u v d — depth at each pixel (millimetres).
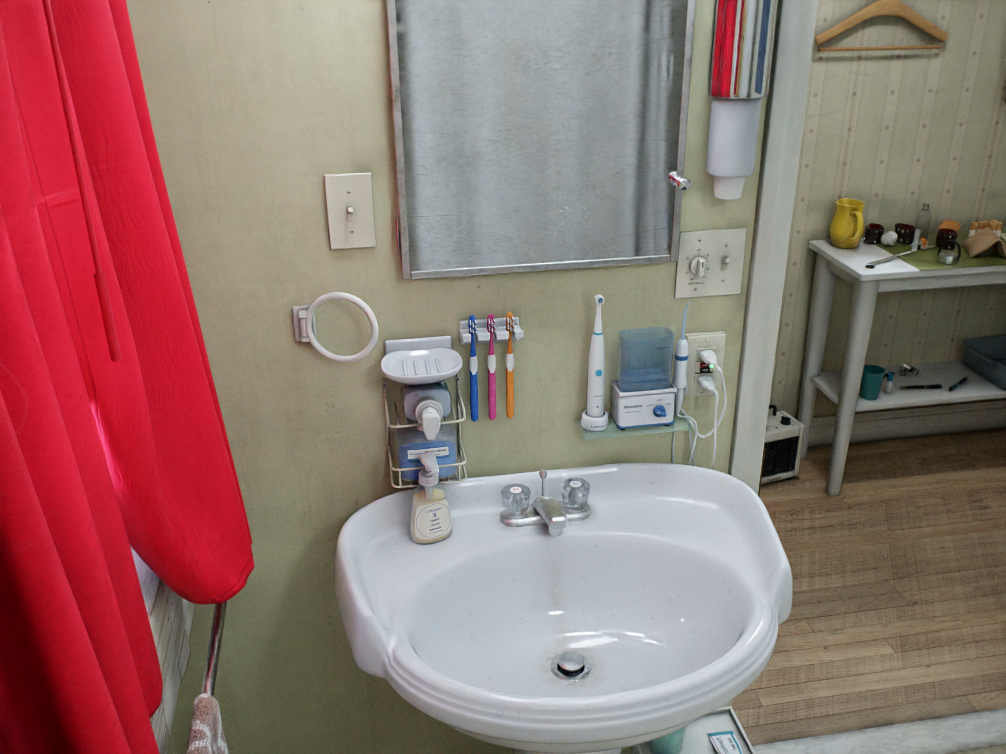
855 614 2640
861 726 2268
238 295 1443
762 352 1625
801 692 2372
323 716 1820
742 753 1641
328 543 1657
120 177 1132
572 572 1571
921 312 3338
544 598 1569
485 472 1650
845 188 3088
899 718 2289
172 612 1403
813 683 2400
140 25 1264
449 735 1896
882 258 2949
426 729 1879
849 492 3209
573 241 1469
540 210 1439
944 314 3358
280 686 1772
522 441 1636
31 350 842
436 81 1334
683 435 1686
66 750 799
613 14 1336
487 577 1528
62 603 736
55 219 1001
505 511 1595
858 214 2943
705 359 1580
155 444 1244
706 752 1658
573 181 1429
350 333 1499
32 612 726
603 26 1341
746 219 1531
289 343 1489
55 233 1003
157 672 1192
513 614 1551
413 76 1326
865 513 3093
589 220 1459
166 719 1308
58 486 886
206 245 1403
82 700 770
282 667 1754
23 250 919
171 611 1396
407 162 1375
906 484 3251
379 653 1315
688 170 1479
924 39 2920
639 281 1545
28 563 709
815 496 3190
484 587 1529
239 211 1390
